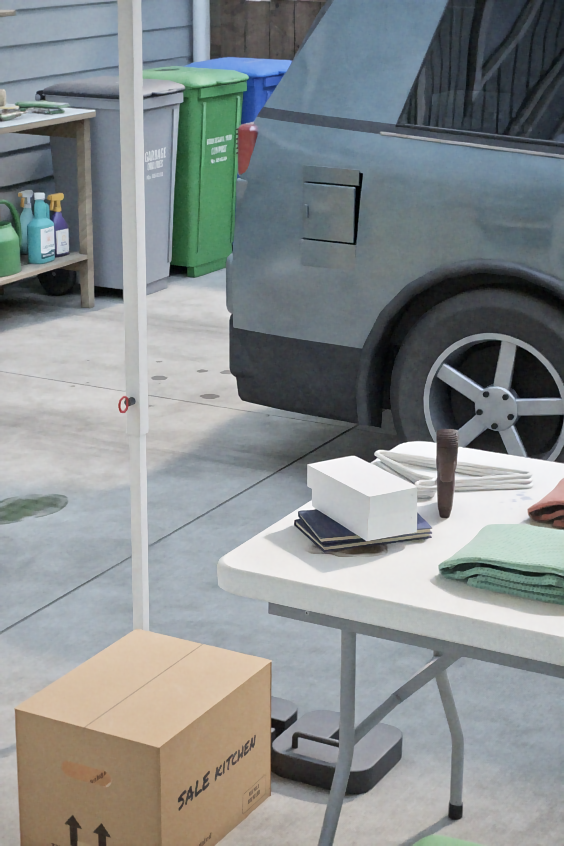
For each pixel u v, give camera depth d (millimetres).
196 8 8975
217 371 6608
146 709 3195
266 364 5284
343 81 5010
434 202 4850
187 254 8172
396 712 3855
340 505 2804
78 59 8220
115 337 7106
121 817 3139
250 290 5235
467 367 5017
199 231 8141
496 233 4778
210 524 5000
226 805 3321
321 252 5060
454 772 3382
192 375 6551
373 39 4985
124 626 4299
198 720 3175
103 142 7519
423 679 3012
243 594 2683
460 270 4832
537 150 4715
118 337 7106
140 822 3121
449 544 2789
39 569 4658
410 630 2554
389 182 4907
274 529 2850
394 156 4898
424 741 3724
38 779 3215
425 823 3394
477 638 2503
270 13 8996
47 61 8008
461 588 2612
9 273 7097
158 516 5062
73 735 3146
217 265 8376
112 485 5325
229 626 4303
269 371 5286
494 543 2654
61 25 8064
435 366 4978
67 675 3332
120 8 3487
